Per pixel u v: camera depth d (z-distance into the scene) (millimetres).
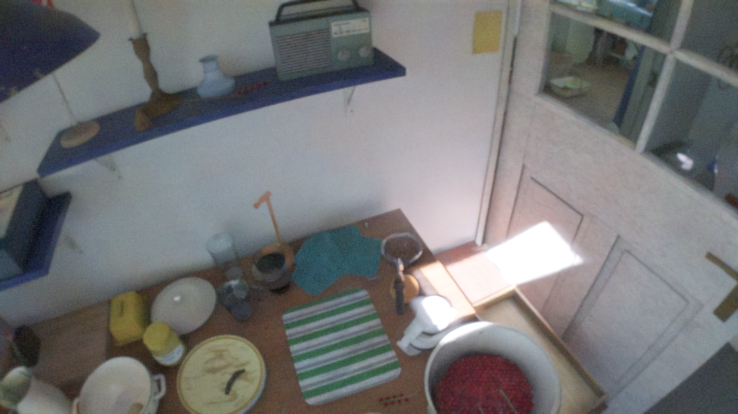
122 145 617
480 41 981
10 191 658
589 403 989
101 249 895
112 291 989
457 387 658
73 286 917
